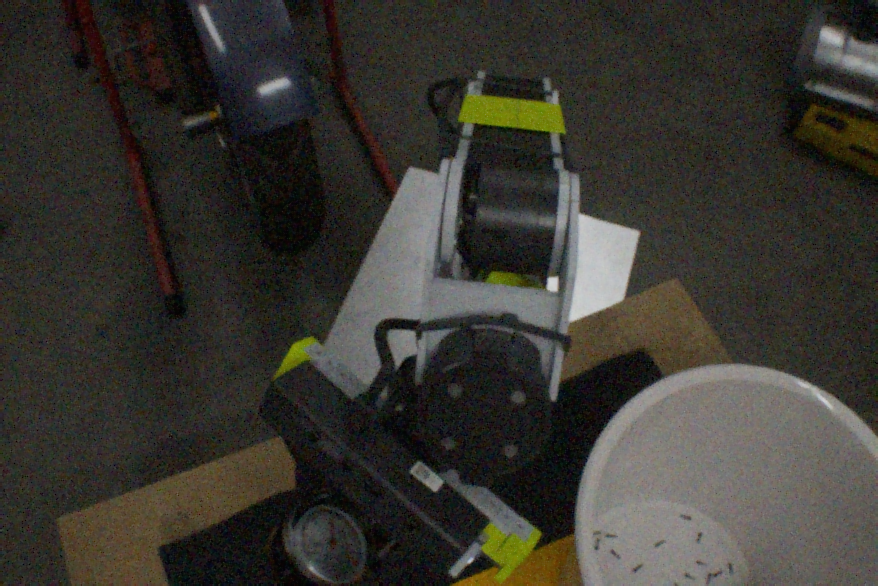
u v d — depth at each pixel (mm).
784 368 1508
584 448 833
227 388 1477
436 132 1844
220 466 818
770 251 1666
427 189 1114
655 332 913
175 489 802
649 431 633
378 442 369
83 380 1479
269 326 1553
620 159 1805
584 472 546
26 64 1997
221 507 793
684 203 1736
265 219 1283
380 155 1753
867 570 556
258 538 774
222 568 756
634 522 781
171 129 1849
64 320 1553
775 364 1513
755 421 635
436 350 376
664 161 1805
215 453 1404
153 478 1374
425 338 366
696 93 1937
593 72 1969
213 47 1087
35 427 1420
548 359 372
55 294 1588
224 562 759
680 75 1973
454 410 342
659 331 914
